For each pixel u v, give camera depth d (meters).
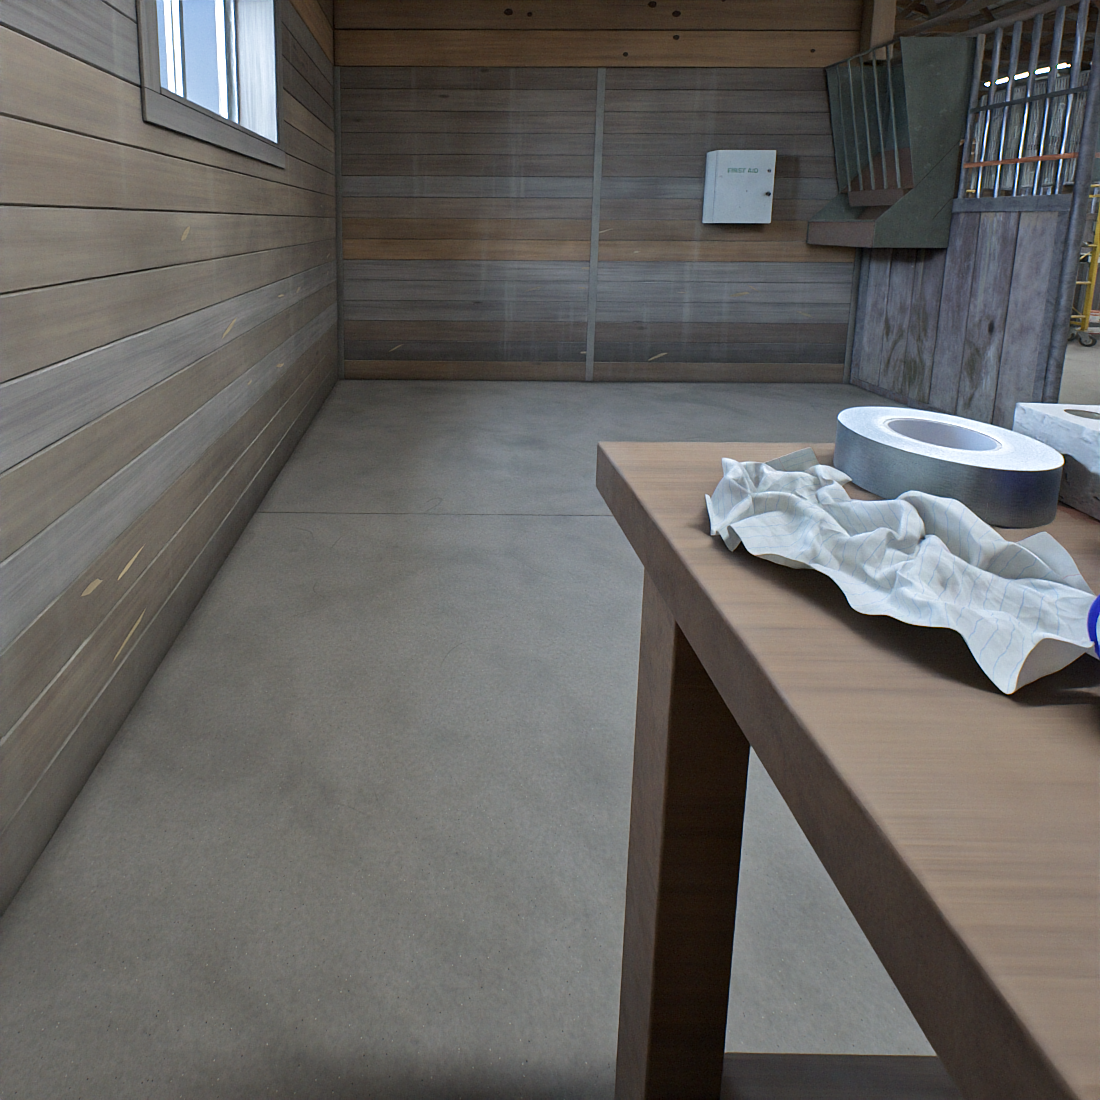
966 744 0.227
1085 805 0.203
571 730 1.171
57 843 0.954
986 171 2.866
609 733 1.165
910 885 0.183
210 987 0.776
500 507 2.085
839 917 0.858
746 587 0.324
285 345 2.429
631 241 3.630
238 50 2.227
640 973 0.511
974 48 2.890
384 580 1.658
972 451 0.416
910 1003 0.182
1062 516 0.405
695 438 2.764
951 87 2.915
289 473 2.357
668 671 0.454
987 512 0.391
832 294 3.661
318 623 1.479
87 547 1.054
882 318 3.464
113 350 1.134
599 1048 0.721
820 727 0.234
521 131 3.550
